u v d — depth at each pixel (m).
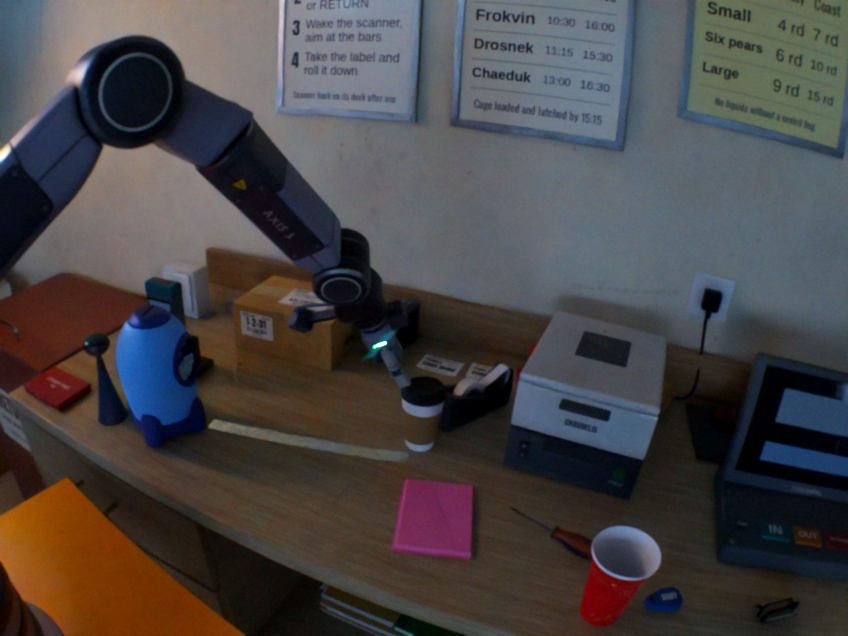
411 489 0.752
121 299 1.522
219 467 0.774
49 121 0.301
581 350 0.808
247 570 0.864
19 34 1.459
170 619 0.545
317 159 1.183
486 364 1.096
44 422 0.826
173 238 1.448
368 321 0.611
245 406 0.921
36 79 1.488
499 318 1.110
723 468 0.730
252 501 0.717
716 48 0.781
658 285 0.988
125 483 0.767
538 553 0.655
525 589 0.601
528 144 0.995
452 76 1.002
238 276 1.349
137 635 0.514
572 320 0.905
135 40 0.315
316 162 1.187
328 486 0.759
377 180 1.145
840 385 0.634
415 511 0.712
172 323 0.777
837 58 0.684
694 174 0.887
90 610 0.530
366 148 1.128
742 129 0.810
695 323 0.981
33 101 1.529
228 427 0.862
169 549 0.788
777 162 0.810
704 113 0.834
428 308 1.167
